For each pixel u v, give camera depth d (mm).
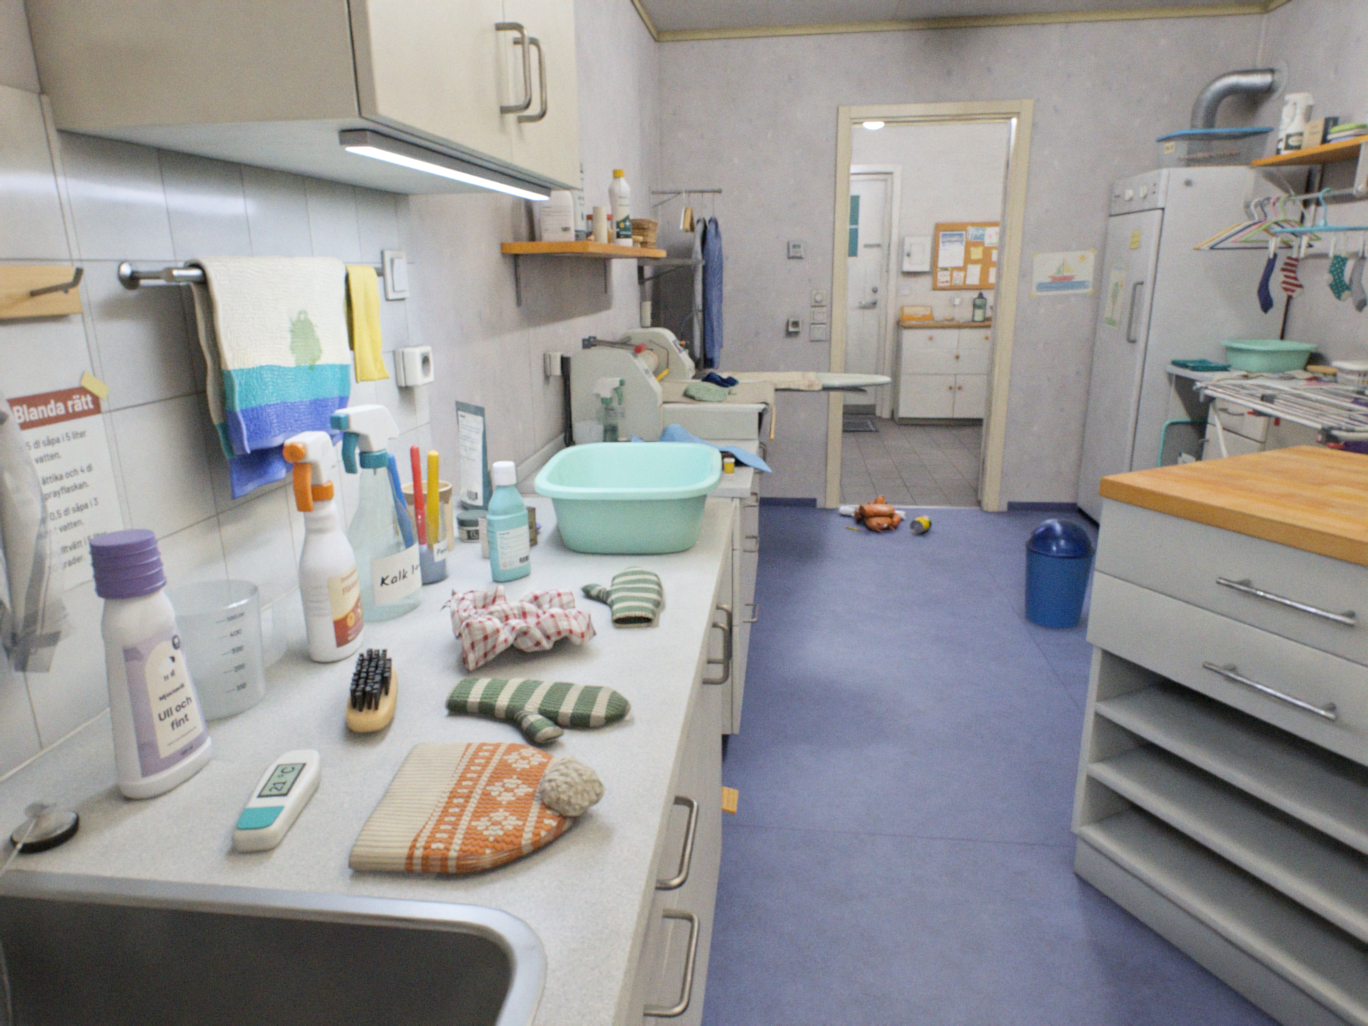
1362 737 1340
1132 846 1843
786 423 4856
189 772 773
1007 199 4447
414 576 1152
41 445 814
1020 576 3832
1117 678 1838
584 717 846
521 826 672
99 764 802
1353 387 2973
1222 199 3747
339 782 768
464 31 986
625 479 1636
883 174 7387
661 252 3278
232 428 977
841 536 4435
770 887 1935
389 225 1513
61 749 828
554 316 2619
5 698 782
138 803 741
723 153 4517
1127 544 1676
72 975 647
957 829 2124
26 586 738
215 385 987
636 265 4001
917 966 1711
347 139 853
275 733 851
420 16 869
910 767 2389
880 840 2088
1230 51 4123
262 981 626
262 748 825
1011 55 4238
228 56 787
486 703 873
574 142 1494
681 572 1284
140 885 638
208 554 1054
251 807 698
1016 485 4794
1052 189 4375
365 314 1298
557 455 1544
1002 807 2207
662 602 1170
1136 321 3983
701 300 4236
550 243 2101
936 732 2565
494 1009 575
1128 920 1823
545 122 1316
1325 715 1344
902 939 1780
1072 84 4239
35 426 807
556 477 1467
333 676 970
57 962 645
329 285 1176
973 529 4519
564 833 694
